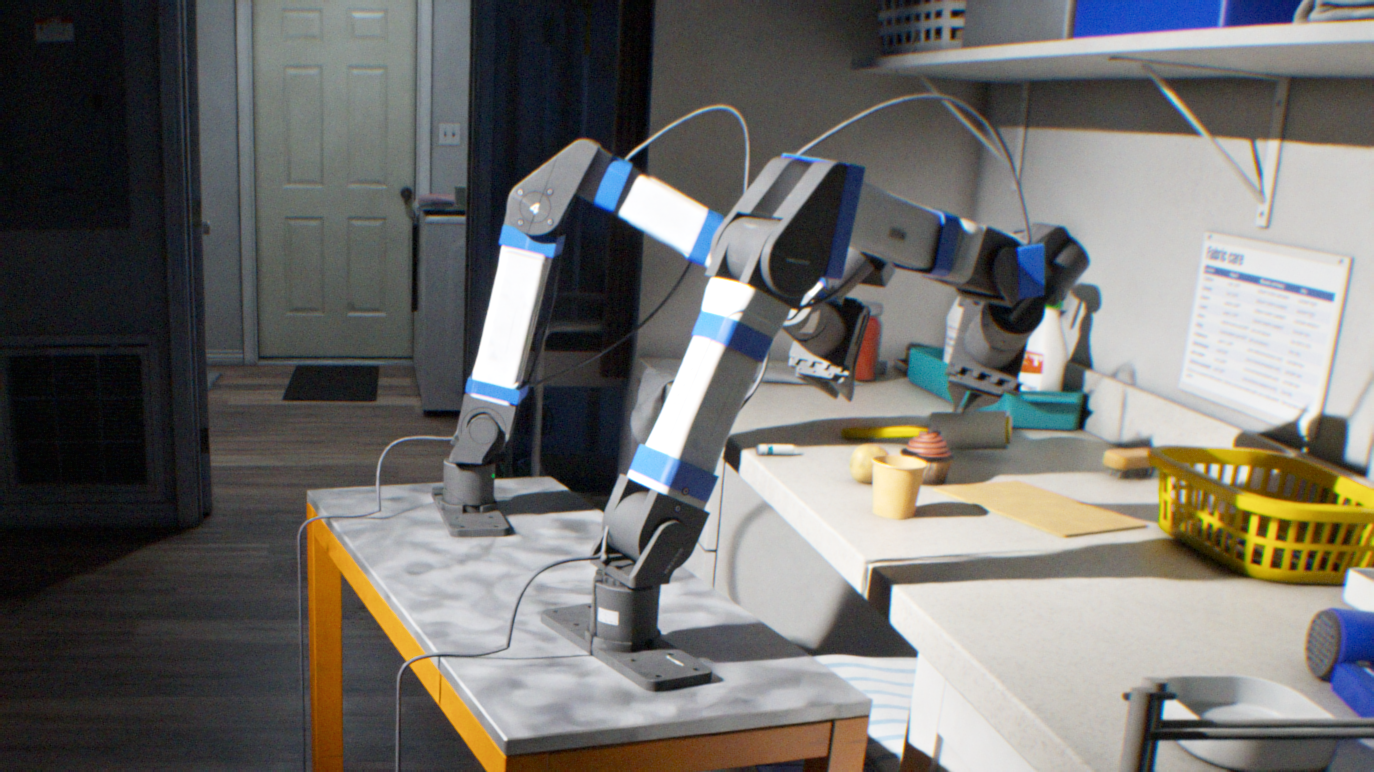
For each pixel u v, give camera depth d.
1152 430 1.828
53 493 4.661
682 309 2.480
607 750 1.130
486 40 4.123
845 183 1.133
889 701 1.866
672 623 1.351
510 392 1.602
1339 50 1.118
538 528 1.651
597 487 3.161
